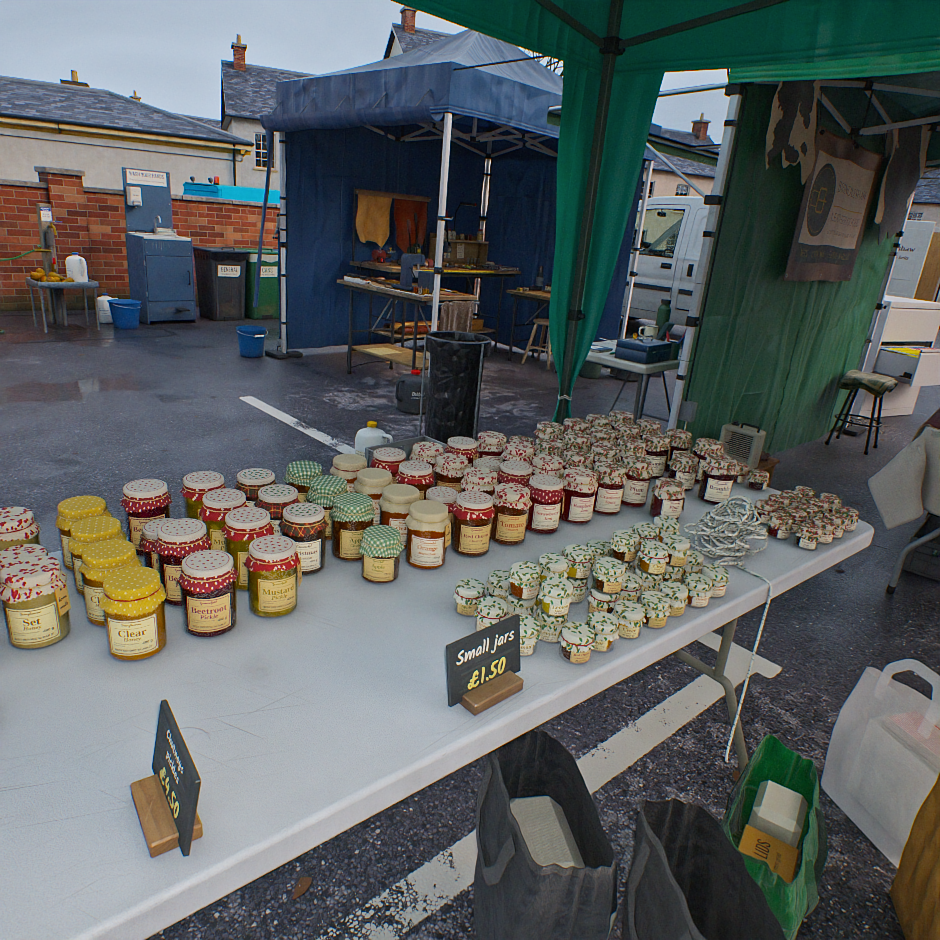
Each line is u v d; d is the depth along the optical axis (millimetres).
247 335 6047
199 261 7697
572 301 2973
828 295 4382
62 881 621
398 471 1461
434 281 4758
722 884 1187
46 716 810
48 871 629
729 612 1212
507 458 1581
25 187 7042
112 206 7657
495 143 7342
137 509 1143
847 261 4311
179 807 658
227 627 990
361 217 6407
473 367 3675
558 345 3039
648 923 1112
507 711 889
